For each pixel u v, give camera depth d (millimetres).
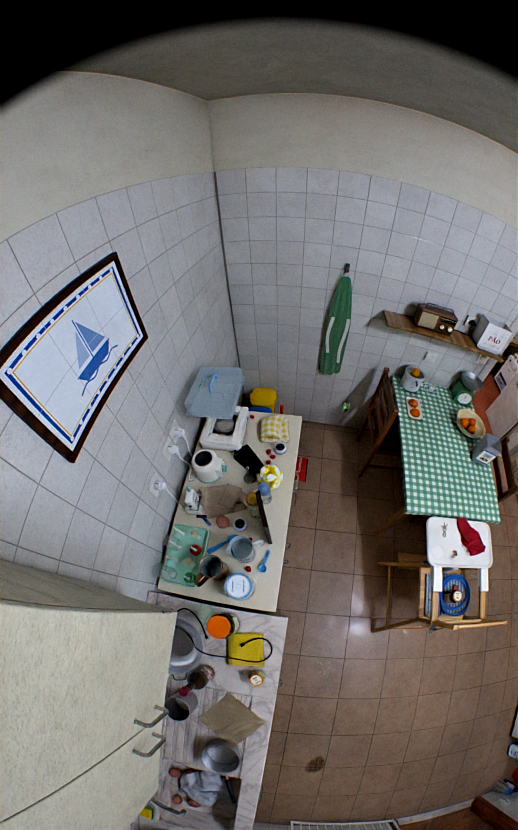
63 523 541
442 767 1190
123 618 353
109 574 753
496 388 2905
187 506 1176
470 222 673
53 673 188
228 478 1290
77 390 508
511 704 1359
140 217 466
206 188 687
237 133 448
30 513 430
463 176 449
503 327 1132
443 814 896
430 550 1288
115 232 416
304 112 328
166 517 1165
